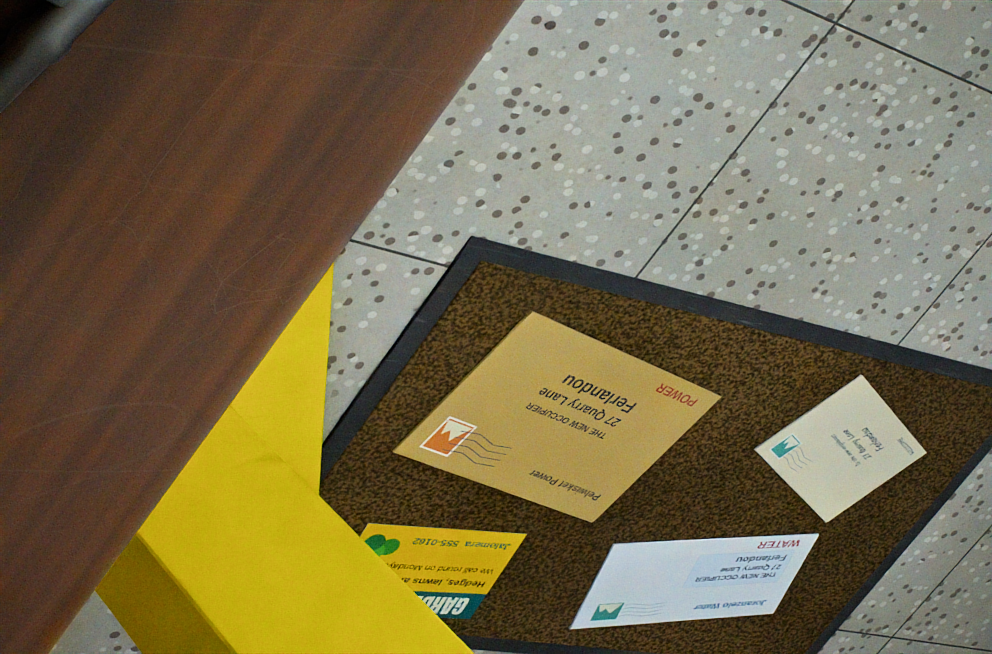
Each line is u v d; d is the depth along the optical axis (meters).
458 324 1.420
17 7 0.217
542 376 1.488
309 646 0.958
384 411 1.440
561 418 1.527
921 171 1.553
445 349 1.429
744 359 1.587
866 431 1.717
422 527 1.534
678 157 1.425
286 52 0.236
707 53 1.376
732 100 1.414
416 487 1.505
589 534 1.634
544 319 1.452
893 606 1.924
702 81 1.390
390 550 1.533
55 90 0.225
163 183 0.240
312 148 0.247
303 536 1.043
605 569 1.669
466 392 1.462
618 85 1.357
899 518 1.826
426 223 1.355
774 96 1.431
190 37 0.229
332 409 1.422
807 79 1.435
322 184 0.251
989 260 1.661
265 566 1.016
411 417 1.456
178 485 1.079
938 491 1.828
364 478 1.473
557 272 1.436
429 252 1.372
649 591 1.716
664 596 1.731
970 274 1.661
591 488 1.595
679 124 1.405
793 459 1.694
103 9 0.217
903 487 1.798
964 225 1.618
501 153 1.347
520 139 1.347
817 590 1.837
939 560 1.910
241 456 1.111
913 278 1.630
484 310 1.423
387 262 1.360
